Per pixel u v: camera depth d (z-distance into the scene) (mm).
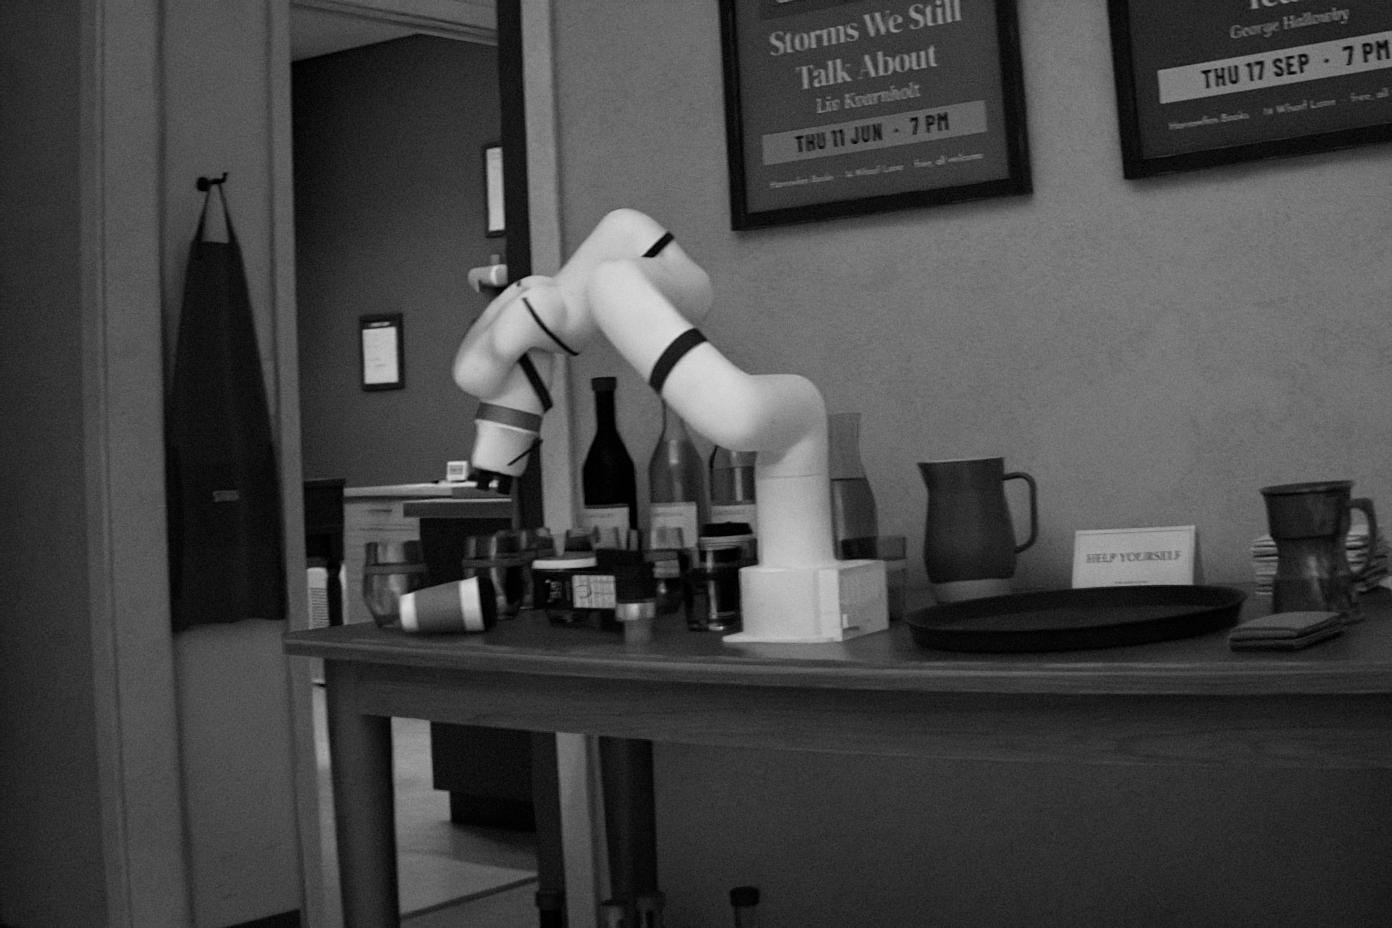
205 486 3774
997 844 2377
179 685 3670
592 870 2736
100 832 3450
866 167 2627
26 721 3626
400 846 4816
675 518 2555
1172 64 2381
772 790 2589
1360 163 2231
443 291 8418
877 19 2648
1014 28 2516
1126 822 2279
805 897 2532
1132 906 2256
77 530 3586
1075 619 1975
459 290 8361
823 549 2045
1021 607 2083
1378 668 1518
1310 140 2249
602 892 2736
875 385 2584
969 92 2548
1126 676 1650
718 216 2776
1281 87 2292
